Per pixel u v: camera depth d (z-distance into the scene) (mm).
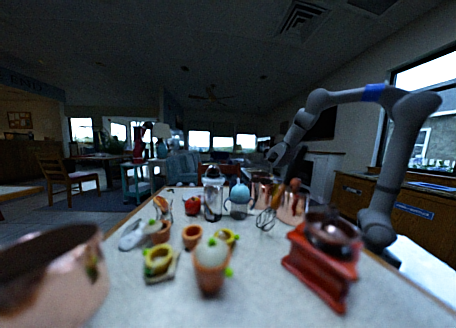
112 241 275
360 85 1685
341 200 1543
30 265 106
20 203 1513
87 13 1210
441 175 1023
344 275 150
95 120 4657
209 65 2219
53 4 1088
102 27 1390
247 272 224
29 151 2536
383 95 275
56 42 1559
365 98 298
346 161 1924
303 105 2989
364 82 1629
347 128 1906
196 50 1841
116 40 1601
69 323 119
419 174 1107
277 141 3584
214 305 169
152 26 1417
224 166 1033
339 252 179
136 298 169
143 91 3337
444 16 913
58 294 112
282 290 191
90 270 142
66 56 1850
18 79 2219
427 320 139
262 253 270
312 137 2608
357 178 1352
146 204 475
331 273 172
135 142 1715
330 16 1207
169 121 3577
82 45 1649
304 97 2943
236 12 1249
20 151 2387
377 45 1442
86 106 4525
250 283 203
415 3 967
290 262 233
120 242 255
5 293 86
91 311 140
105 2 1117
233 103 4279
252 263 244
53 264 111
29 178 2557
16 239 934
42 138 3106
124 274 203
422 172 1150
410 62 1194
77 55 1844
